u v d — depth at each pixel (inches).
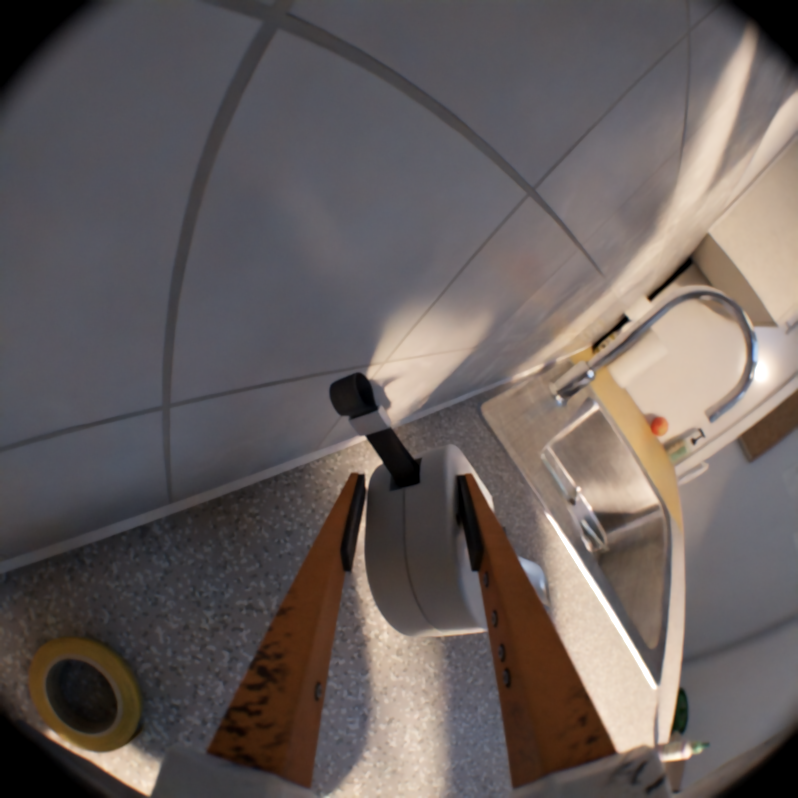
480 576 2.73
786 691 21.03
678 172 5.72
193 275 2.24
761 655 36.32
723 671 43.09
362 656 6.14
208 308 2.65
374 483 3.93
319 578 2.24
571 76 2.14
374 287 4.01
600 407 28.39
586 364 20.11
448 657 7.15
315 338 4.22
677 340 38.78
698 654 55.36
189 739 3.06
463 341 7.99
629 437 30.07
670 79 2.40
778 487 42.79
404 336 5.80
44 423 2.02
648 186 5.64
